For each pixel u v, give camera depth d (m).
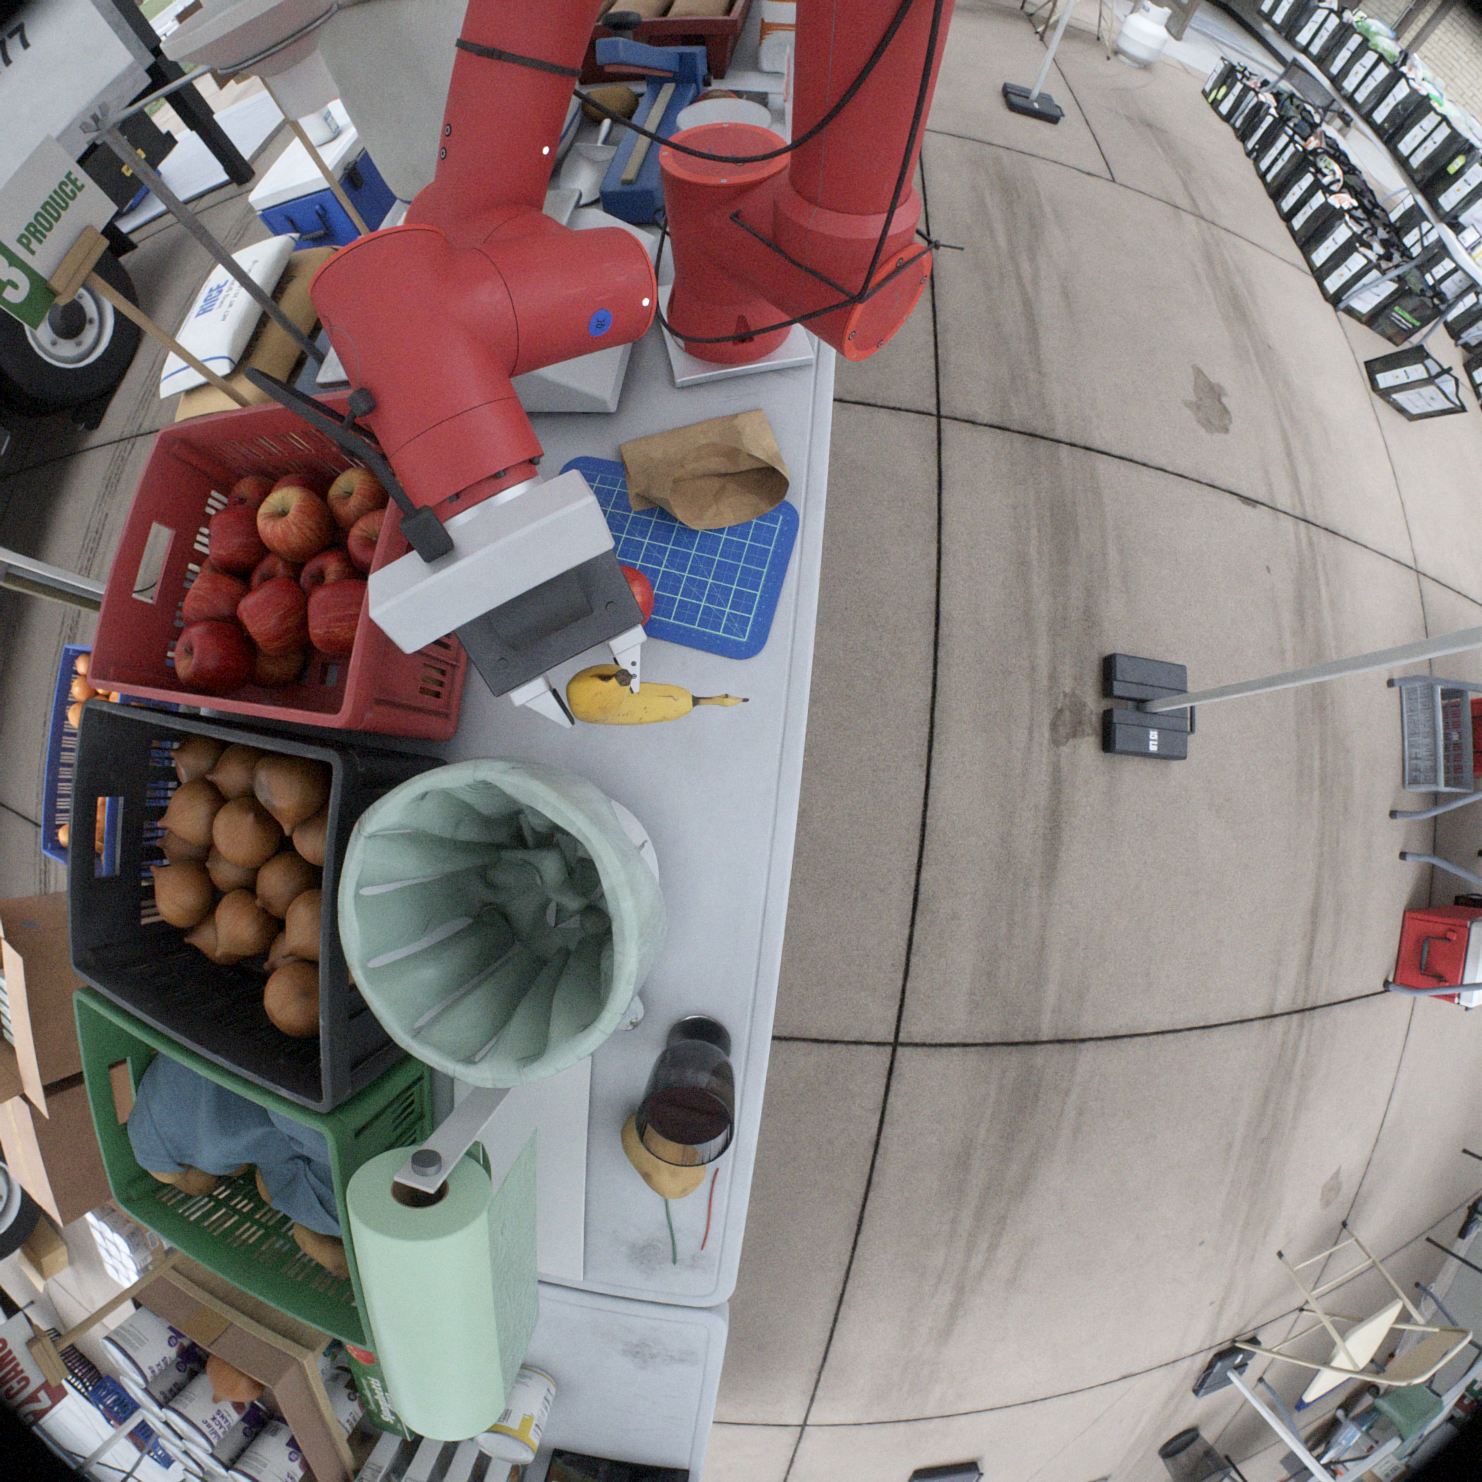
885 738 1.252
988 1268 1.069
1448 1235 0.906
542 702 0.325
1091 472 1.342
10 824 1.203
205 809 0.414
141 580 1.317
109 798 0.856
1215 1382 0.882
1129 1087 1.136
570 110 0.561
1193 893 1.200
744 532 0.534
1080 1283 1.048
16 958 0.545
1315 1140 1.077
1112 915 1.197
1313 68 0.939
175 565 0.439
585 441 0.550
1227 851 1.212
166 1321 0.228
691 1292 0.436
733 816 0.503
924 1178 1.115
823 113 0.227
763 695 0.516
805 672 0.519
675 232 0.406
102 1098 0.307
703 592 0.526
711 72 0.638
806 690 0.518
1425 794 1.222
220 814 0.407
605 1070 0.472
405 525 0.155
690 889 0.494
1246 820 1.222
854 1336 1.042
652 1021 0.479
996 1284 1.060
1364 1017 1.130
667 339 0.551
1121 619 1.289
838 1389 1.008
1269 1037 1.139
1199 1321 0.989
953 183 1.500
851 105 0.215
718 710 0.515
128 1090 0.807
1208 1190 1.076
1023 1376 0.994
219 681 0.398
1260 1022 1.146
